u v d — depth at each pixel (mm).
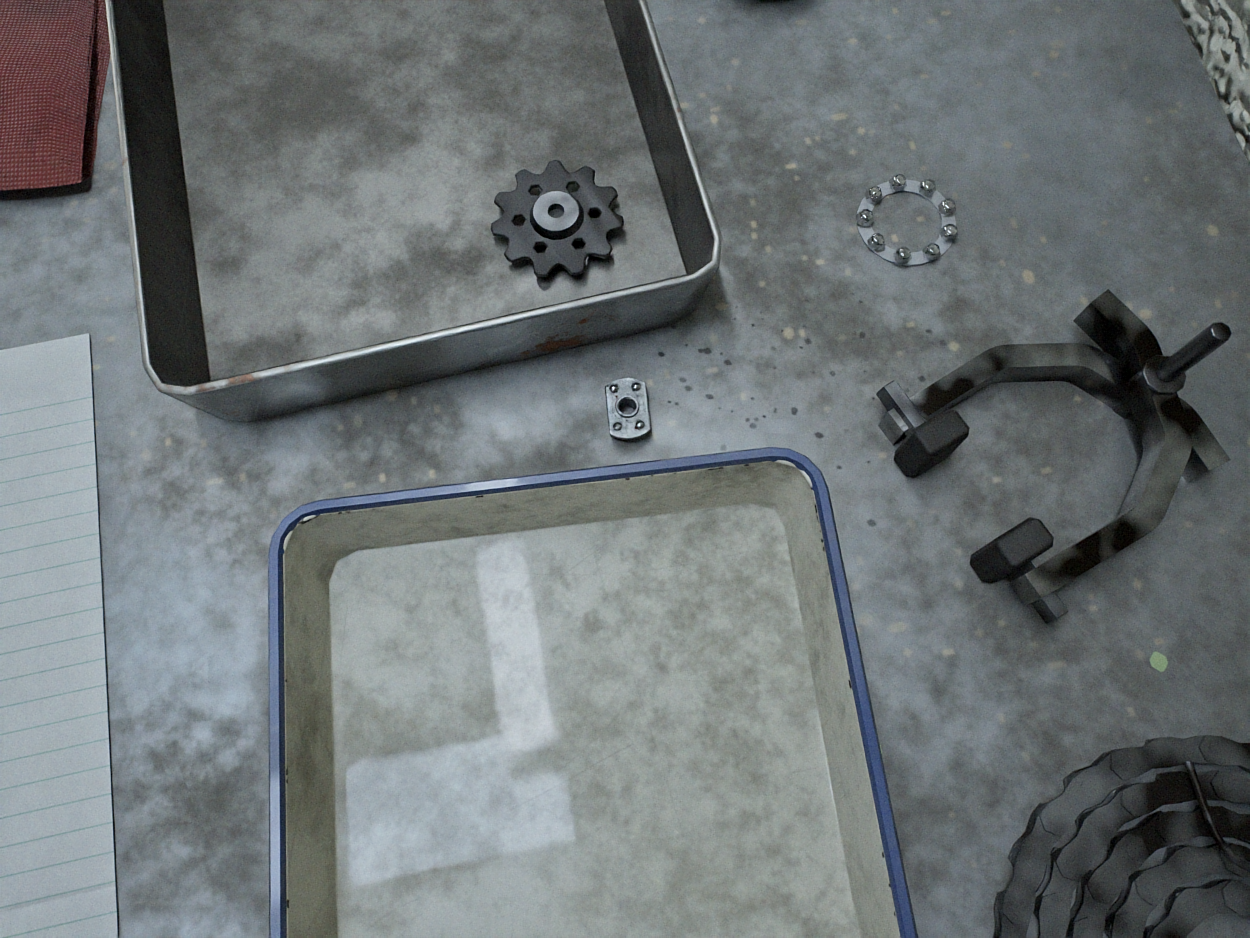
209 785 266
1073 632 277
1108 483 291
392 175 325
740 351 306
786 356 305
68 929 254
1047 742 267
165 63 336
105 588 283
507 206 314
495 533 285
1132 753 261
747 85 338
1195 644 276
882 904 234
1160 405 277
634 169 325
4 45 330
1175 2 355
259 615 280
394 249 316
